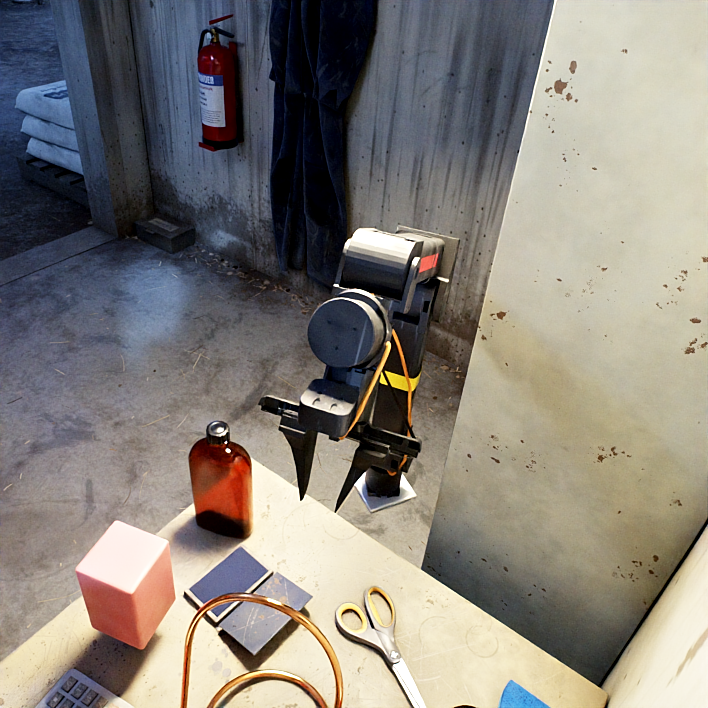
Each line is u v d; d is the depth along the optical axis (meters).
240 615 0.860
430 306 0.842
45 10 7.589
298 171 2.529
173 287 2.904
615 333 0.698
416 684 0.818
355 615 0.888
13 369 2.381
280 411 0.654
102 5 2.678
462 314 2.442
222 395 2.341
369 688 0.810
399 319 0.868
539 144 0.653
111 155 3.003
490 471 0.912
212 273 3.024
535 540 0.921
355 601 0.905
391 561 0.962
